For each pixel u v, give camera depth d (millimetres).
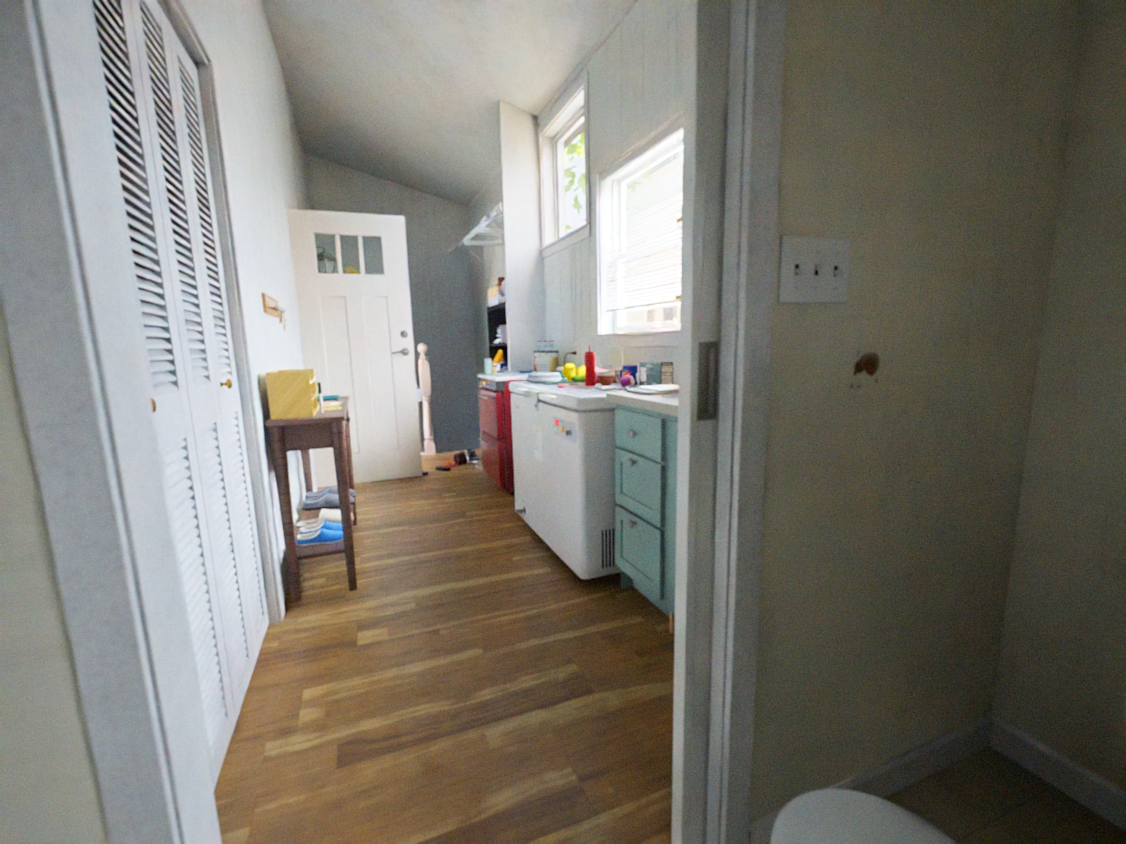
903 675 1172
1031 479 1216
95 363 549
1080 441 1126
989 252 1065
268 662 1772
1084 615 1145
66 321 524
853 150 891
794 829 674
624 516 2078
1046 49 1037
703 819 1060
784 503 955
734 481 894
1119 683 1100
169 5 1397
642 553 1979
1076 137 1091
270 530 1971
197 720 732
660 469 1792
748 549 917
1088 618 1139
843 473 1001
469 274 6689
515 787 1248
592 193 3236
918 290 1003
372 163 5699
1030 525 1225
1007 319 1120
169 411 1175
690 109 825
